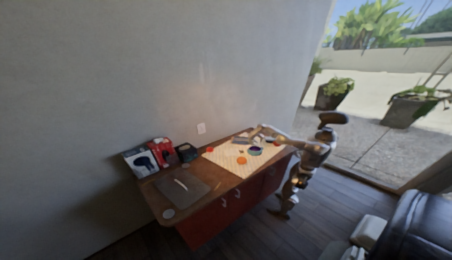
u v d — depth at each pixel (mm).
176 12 715
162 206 811
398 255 702
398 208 900
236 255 1218
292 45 1289
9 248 851
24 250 906
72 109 686
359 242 1195
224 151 1219
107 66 676
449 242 714
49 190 810
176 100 951
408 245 718
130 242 1345
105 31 615
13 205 753
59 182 817
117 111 795
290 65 1418
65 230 991
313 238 1296
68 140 740
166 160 1060
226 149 1242
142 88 804
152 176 1016
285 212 1414
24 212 797
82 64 628
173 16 716
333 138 869
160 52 764
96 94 707
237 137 1367
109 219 1156
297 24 1194
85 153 814
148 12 659
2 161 646
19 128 622
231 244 1289
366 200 1581
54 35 547
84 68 638
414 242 723
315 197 1645
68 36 567
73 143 758
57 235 978
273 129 943
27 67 551
